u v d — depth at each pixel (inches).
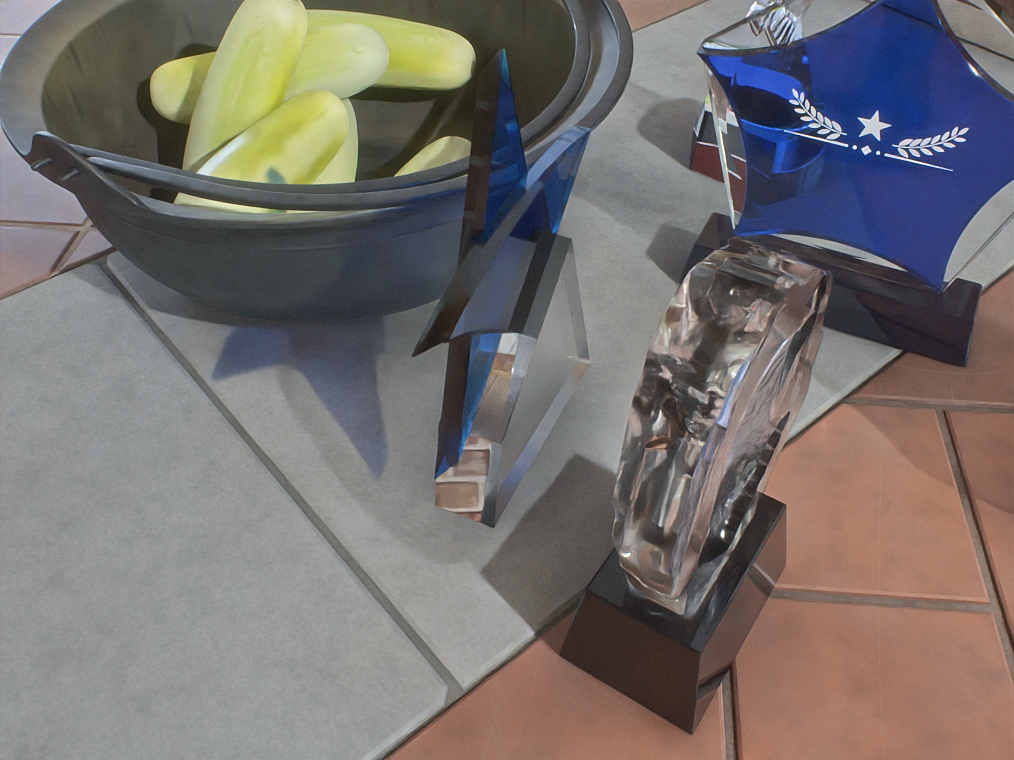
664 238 28.44
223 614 19.66
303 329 25.68
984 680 18.64
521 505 21.59
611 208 29.50
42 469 22.33
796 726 17.99
